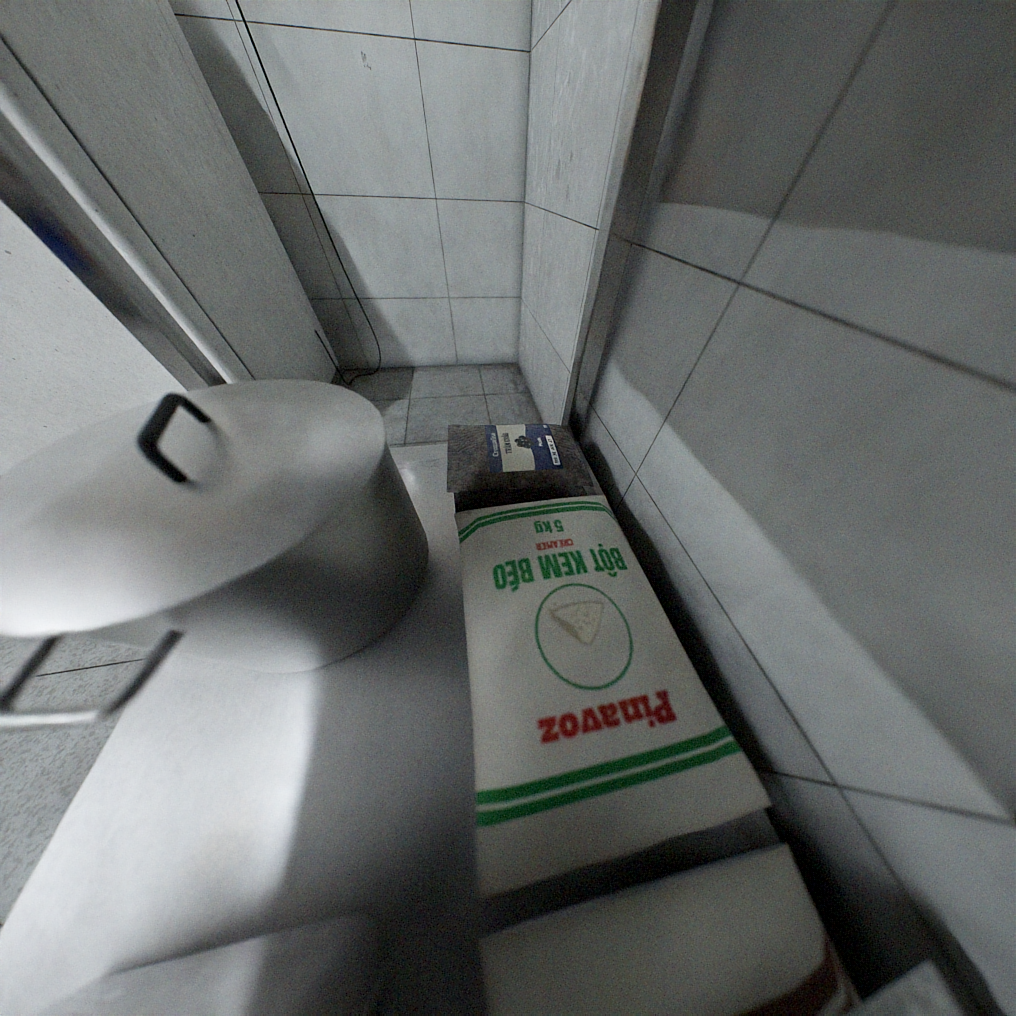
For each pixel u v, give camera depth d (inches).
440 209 33.97
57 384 21.10
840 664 8.43
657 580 17.05
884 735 7.64
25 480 8.26
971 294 5.52
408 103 27.82
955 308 5.72
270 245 29.59
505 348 48.26
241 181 26.36
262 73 25.33
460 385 44.51
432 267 38.16
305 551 8.00
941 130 5.61
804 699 9.56
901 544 6.89
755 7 8.44
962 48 5.27
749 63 8.79
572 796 9.14
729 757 10.27
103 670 18.54
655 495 16.23
